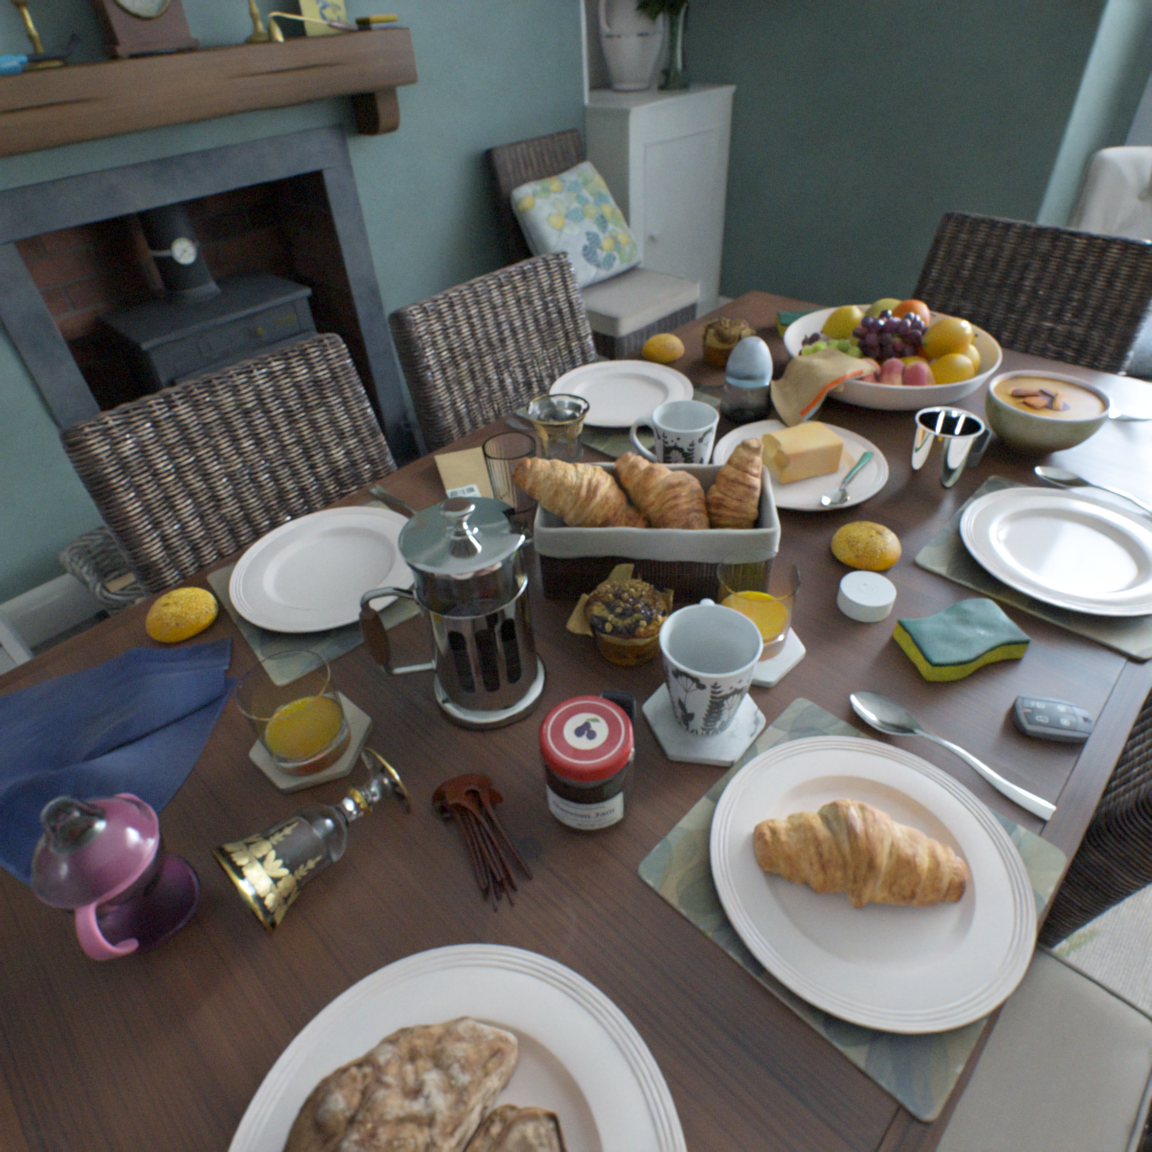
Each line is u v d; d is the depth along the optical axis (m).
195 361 1.901
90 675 0.762
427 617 0.615
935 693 0.682
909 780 0.589
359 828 0.607
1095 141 2.225
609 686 0.712
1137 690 0.671
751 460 0.774
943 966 0.480
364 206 2.093
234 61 1.551
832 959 0.488
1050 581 0.775
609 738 0.552
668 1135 0.418
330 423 1.098
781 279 2.988
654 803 0.610
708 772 0.630
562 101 2.435
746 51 2.628
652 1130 0.421
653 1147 0.415
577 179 2.314
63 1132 0.450
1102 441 1.006
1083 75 2.017
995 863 0.530
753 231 2.968
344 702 0.702
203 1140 0.444
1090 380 1.147
